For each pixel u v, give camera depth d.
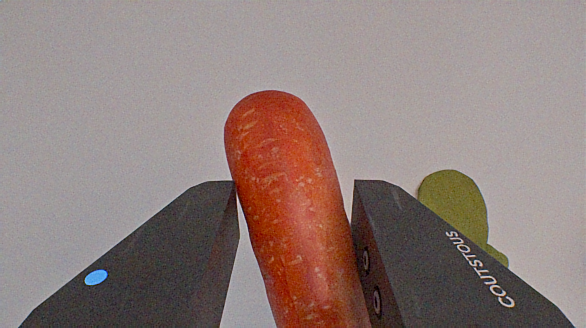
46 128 0.325
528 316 0.066
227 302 0.297
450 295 0.071
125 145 0.324
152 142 0.326
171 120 0.332
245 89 0.342
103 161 0.320
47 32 0.348
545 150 0.341
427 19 0.369
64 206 0.309
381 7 0.370
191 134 0.329
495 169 0.334
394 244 0.087
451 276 0.076
